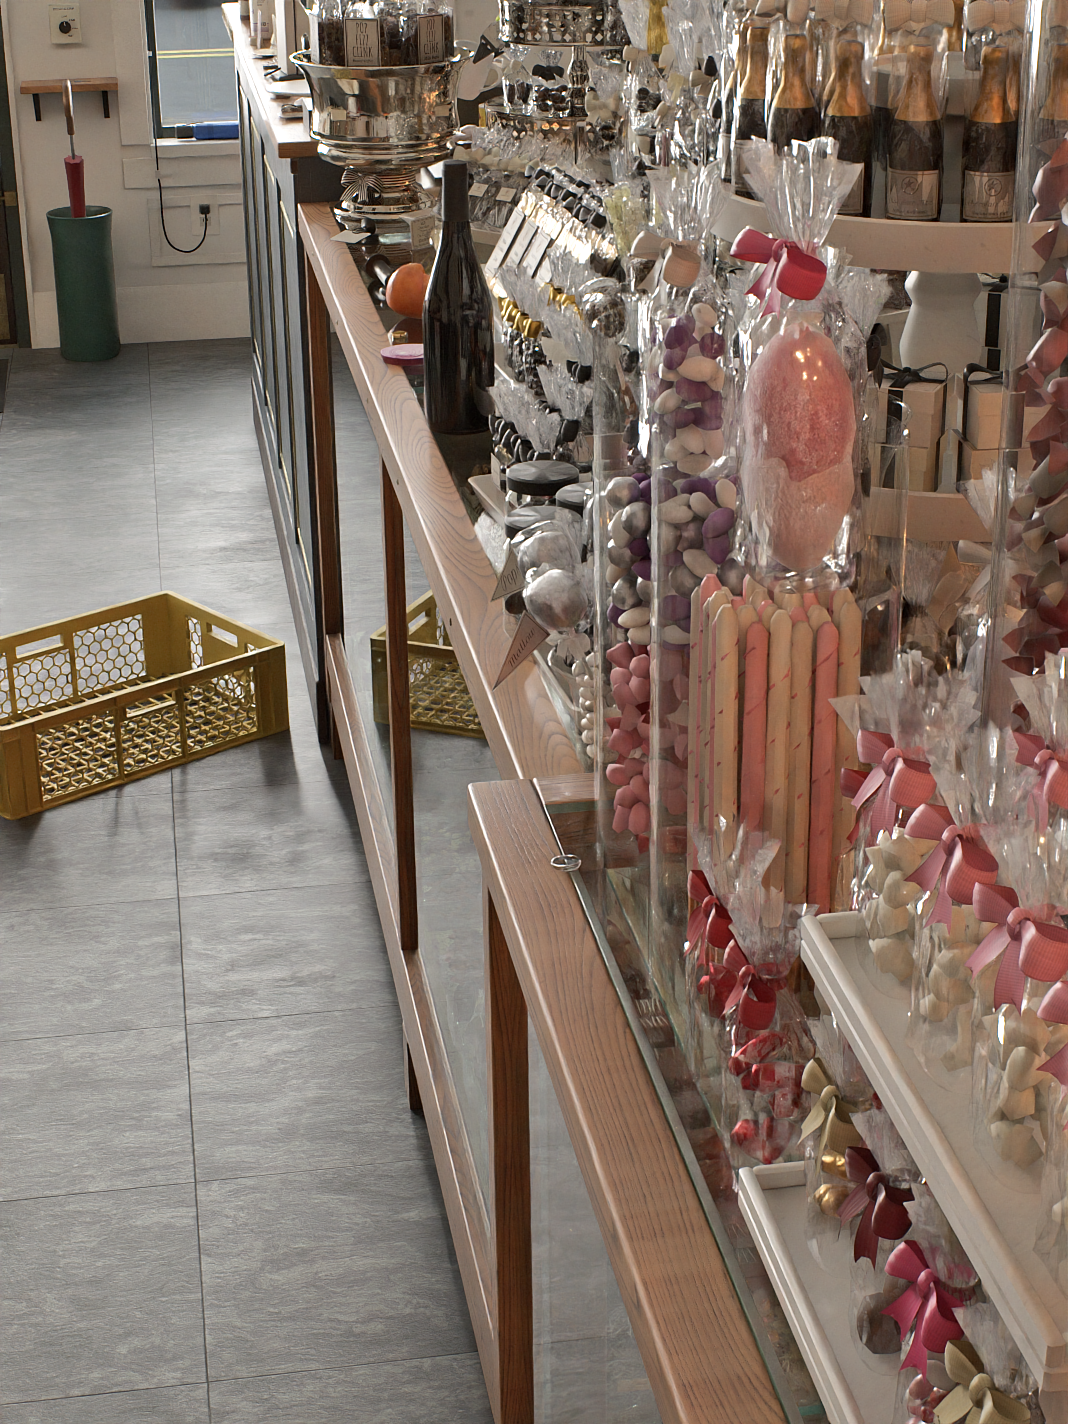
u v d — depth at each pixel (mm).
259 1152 3091
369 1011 3428
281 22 4542
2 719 4424
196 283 7132
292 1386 2652
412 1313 2773
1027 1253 891
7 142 6874
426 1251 2887
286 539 5024
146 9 6849
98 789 4143
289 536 4951
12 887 3805
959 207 1879
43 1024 3402
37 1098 3218
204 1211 2969
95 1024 3401
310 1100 3207
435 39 3677
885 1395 1037
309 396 4072
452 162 2540
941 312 1944
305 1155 3084
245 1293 2812
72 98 6860
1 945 3624
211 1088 3238
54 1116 3176
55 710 4480
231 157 6990
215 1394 2640
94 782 4163
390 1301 2795
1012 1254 872
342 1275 2843
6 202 6919
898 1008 1062
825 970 1085
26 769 4037
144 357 6990
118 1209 2974
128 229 7035
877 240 1758
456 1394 2637
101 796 4126
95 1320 2765
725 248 2442
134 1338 2734
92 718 4442
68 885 3810
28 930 3669
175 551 5343
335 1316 2769
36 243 7004
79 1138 3125
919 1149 960
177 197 7017
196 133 6968
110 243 6883
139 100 6879
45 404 6520
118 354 7028
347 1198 2993
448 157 3783
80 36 6767
